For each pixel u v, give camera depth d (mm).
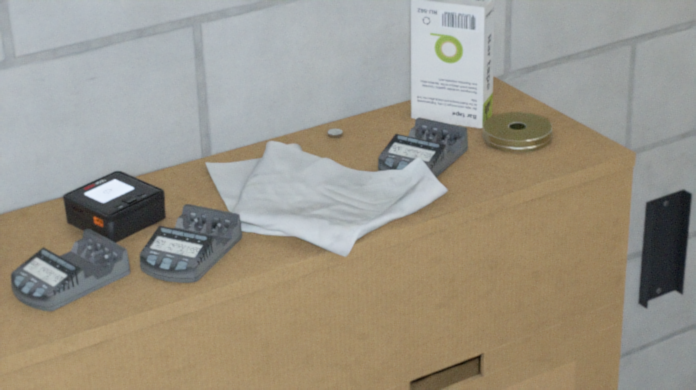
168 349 1646
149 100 1934
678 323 2693
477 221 1820
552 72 2291
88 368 1599
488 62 1972
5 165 1860
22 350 1547
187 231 1689
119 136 1931
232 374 1709
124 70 1897
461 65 1963
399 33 2105
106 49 1872
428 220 1772
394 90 2140
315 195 1816
